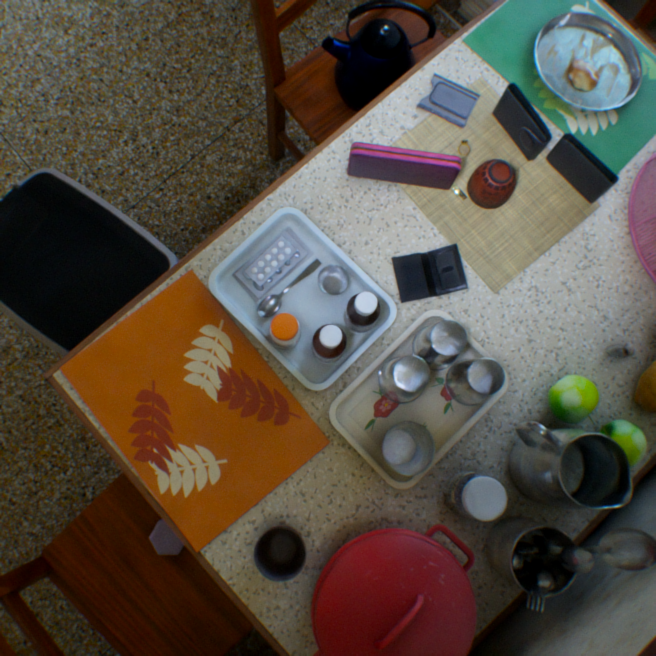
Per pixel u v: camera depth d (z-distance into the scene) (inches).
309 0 51.46
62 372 39.25
